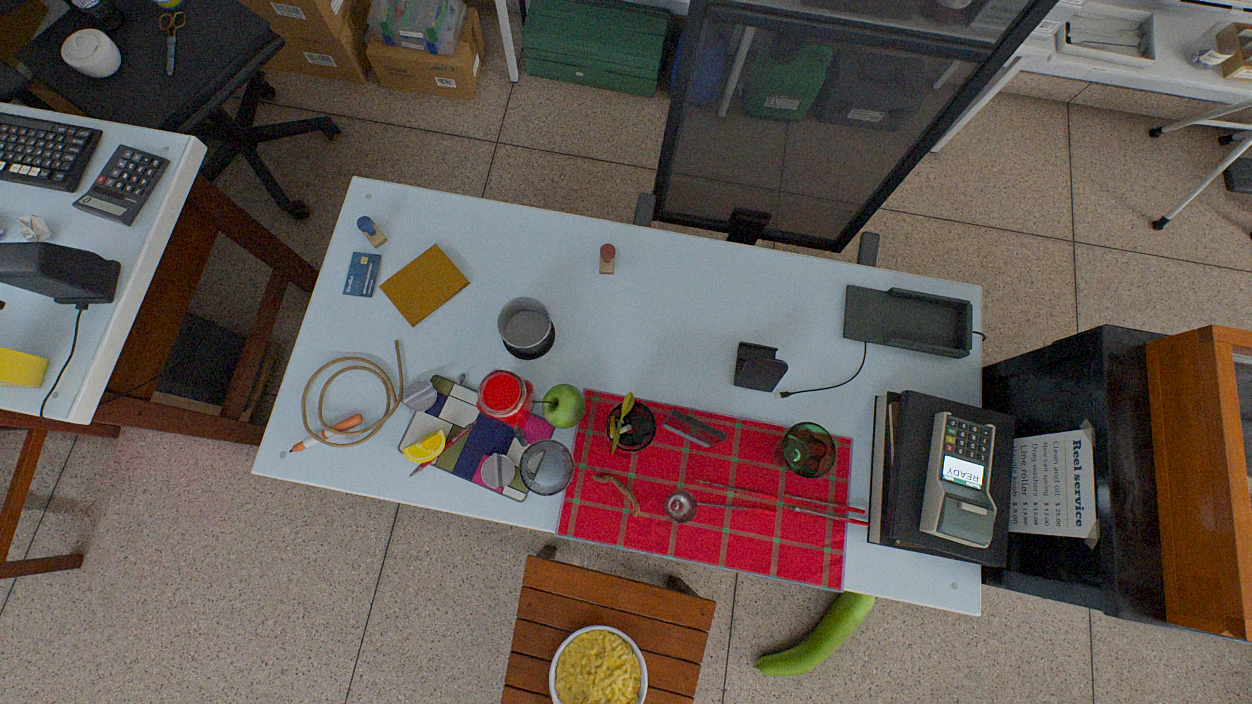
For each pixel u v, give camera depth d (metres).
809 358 1.032
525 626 1.183
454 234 1.088
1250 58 1.560
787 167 1.147
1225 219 1.964
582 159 1.993
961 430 0.887
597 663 1.093
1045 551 0.849
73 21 1.465
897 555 0.943
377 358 1.021
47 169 1.089
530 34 1.907
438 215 1.098
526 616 1.188
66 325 1.029
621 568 1.635
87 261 0.979
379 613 1.595
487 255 1.077
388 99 2.048
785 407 1.007
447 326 1.039
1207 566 0.669
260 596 1.602
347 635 1.579
